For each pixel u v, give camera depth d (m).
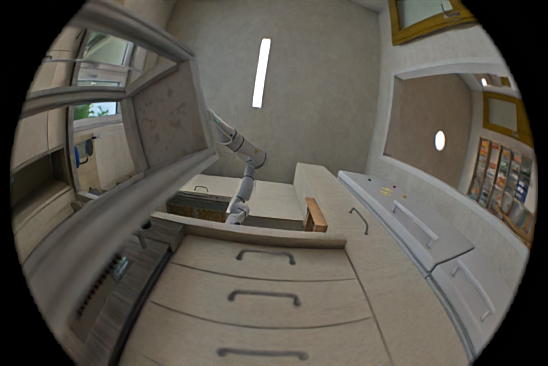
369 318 0.288
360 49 1.438
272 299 0.351
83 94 0.166
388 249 0.554
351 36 1.368
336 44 1.440
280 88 1.692
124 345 0.132
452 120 1.663
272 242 0.540
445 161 1.976
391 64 1.276
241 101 1.744
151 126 0.420
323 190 1.086
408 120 1.769
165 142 0.443
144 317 0.215
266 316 0.304
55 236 0.099
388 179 1.418
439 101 1.574
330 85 1.665
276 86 1.683
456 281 0.251
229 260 0.453
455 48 0.338
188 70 0.334
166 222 0.491
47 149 0.212
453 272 0.279
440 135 1.763
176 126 0.427
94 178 0.965
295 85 1.678
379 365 0.165
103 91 0.241
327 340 0.247
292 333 0.267
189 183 1.525
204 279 0.372
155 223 0.471
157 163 0.467
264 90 1.700
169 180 0.241
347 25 1.298
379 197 0.898
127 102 0.352
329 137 1.909
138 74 1.236
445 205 0.771
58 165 0.392
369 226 0.715
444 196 0.789
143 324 0.198
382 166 1.667
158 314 0.238
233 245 0.517
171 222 0.498
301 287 0.393
